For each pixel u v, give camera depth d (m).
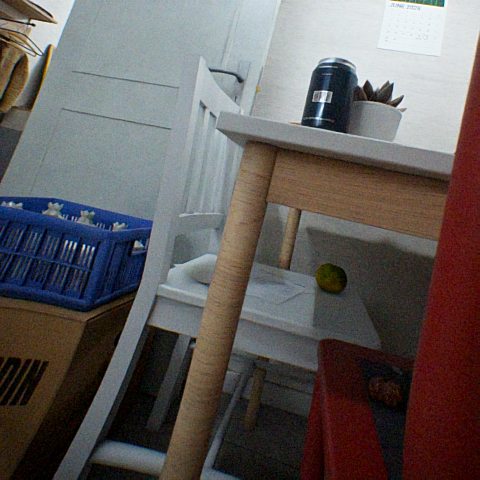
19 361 0.653
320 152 0.379
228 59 1.221
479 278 0.128
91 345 0.691
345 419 0.332
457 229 0.136
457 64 1.277
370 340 0.564
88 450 0.568
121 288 0.802
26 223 0.732
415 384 0.139
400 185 0.384
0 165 1.780
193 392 0.348
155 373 1.009
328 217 1.195
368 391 0.389
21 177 1.255
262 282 0.779
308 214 1.203
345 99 0.426
